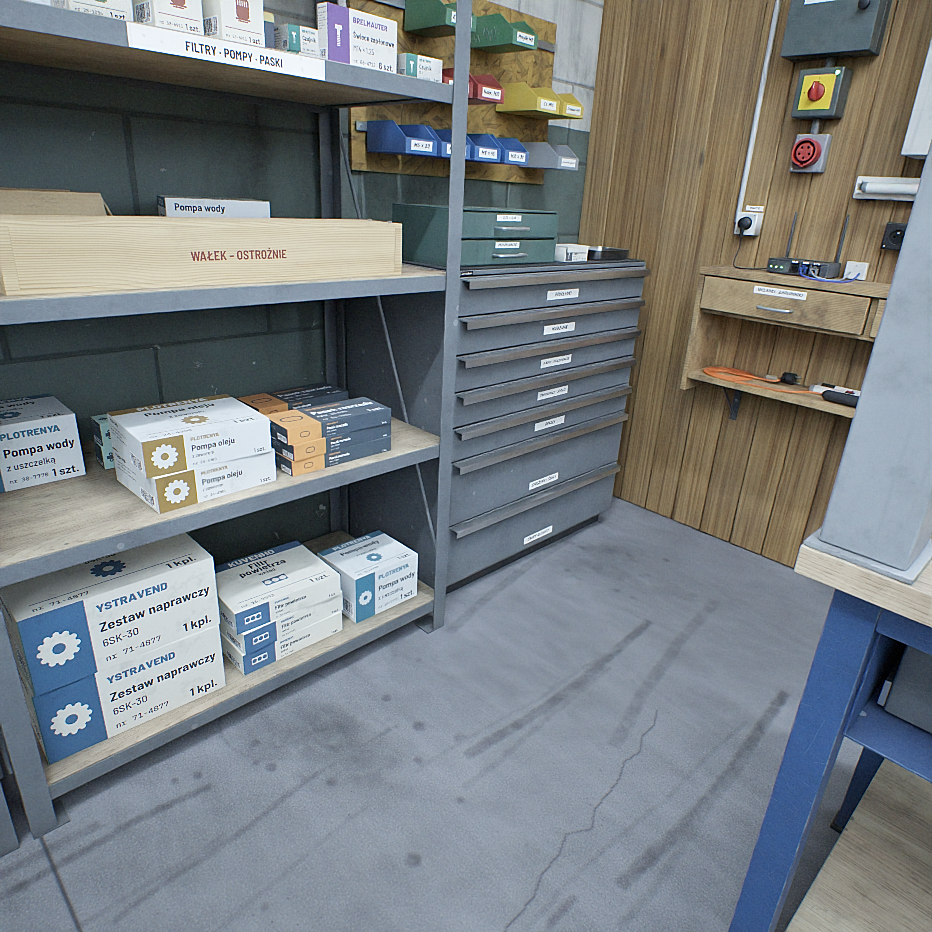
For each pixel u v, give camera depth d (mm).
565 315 1858
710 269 2016
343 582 1670
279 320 1783
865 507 549
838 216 1904
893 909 899
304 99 1543
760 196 2043
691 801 1348
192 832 1223
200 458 1233
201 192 1543
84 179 1374
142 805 1270
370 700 1566
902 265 491
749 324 2159
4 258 927
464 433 1715
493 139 1926
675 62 2132
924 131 1598
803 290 1843
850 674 610
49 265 968
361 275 1350
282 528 2000
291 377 1862
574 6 2173
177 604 1303
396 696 1583
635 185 2330
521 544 2107
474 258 1646
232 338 1708
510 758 1427
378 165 1830
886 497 536
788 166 1967
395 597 1747
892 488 531
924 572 551
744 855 1241
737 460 2297
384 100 1481
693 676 1708
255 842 1212
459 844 1232
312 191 1735
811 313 1842
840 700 622
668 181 2246
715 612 1983
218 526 1845
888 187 1739
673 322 2348
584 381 2073
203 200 1312
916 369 500
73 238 978
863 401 531
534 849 1230
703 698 1634
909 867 959
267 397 1658
